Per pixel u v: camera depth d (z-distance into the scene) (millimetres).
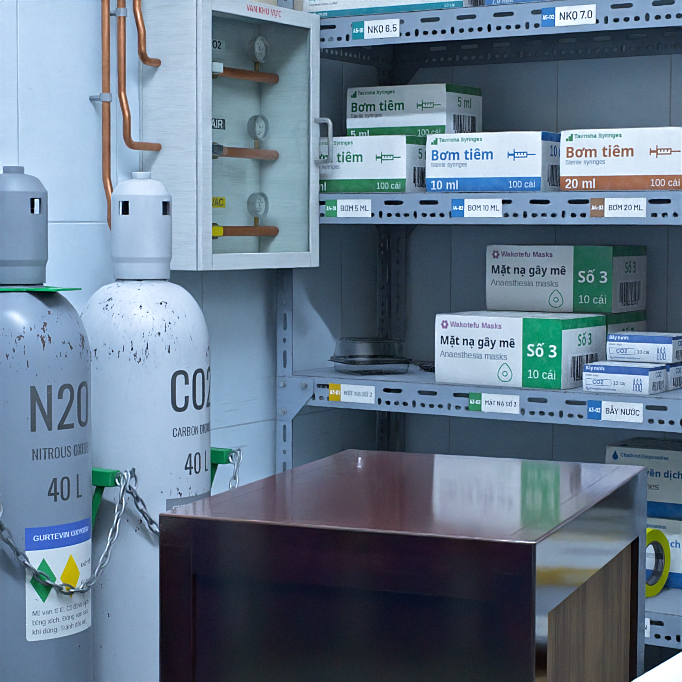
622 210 2906
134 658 2692
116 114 2938
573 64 3447
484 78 3559
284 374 3309
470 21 3046
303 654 2030
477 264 3592
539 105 3493
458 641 1955
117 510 2679
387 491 2266
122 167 2956
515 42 3488
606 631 2332
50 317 2443
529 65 3500
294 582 2022
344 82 3568
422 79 3640
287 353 3302
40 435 2424
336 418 3594
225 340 3239
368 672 2000
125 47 2887
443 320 3132
